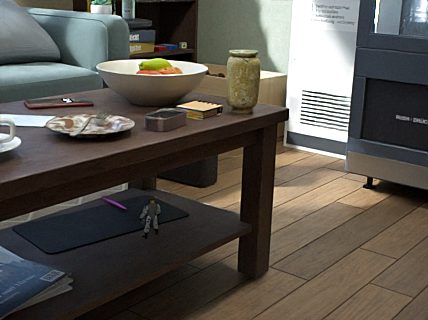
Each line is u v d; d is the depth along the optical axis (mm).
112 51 2162
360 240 1883
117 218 1585
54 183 1011
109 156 1094
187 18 3442
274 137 1547
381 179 2231
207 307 1471
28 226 1516
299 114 2843
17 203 1011
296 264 1709
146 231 1470
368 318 1446
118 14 3320
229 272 1650
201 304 1484
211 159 2302
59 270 1271
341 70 2674
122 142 1174
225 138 1422
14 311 1139
